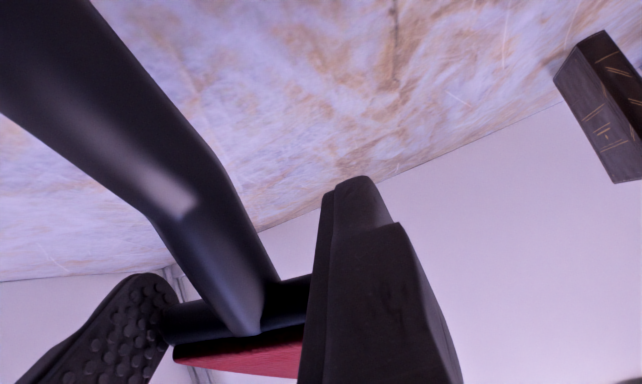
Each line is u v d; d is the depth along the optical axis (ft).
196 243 0.200
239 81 0.735
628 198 2.089
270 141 1.104
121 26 0.468
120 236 1.431
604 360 1.916
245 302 0.220
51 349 0.203
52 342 1.492
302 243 2.535
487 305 2.165
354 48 0.777
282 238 2.575
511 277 2.169
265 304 0.228
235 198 0.222
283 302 0.226
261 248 0.238
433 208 2.390
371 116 1.224
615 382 1.878
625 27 1.288
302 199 2.085
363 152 1.621
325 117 1.088
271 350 0.224
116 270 2.070
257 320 0.226
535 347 2.028
